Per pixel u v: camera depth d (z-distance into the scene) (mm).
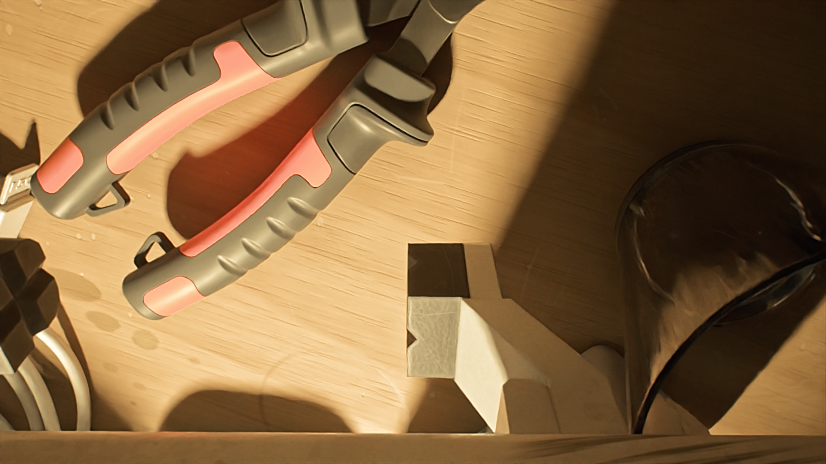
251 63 163
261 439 57
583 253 195
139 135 174
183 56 168
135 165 189
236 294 222
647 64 169
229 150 200
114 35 190
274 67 164
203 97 169
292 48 161
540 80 176
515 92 178
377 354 223
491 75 177
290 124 193
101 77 196
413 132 166
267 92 190
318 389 234
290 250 211
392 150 191
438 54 177
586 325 205
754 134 172
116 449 56
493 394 87
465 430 231
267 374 235
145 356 241
